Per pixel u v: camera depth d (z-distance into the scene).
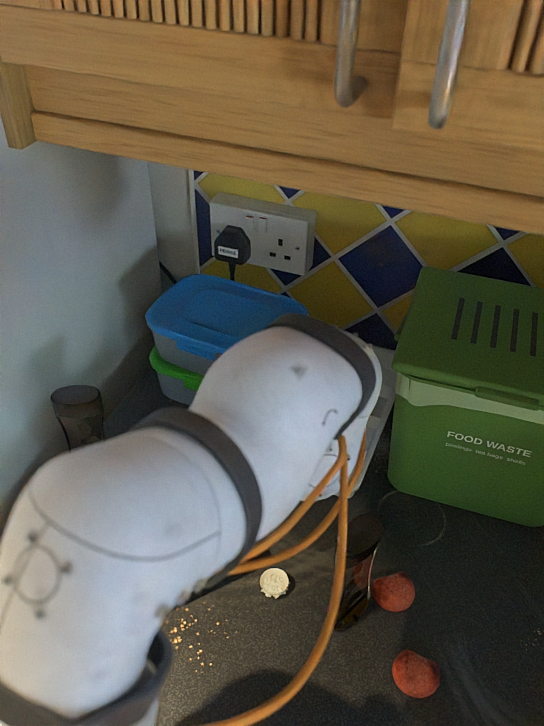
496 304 0.734
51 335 0.803
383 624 0.669
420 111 0.367
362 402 0.398
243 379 0.342
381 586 0.679
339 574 0.382
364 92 0.390
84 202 0.799
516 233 0.817
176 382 0.879
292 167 0.456
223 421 0.341
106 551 0.238
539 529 0.761
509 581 0.709
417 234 0.865
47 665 0.239
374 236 0.890
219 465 0.301
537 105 0.348
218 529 0.286
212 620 0.668
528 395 0.624
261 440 0.340
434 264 0.883
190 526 0.265
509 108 0.353
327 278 0.960
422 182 0.431
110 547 0.238
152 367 0.882
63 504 0.243
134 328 1.002
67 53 0.445
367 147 0.436
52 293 0.783
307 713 0.601
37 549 0.241
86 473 0.250
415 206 0.442
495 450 0.694
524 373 0.645
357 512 0.774
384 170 0.442
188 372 0.860
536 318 0.715
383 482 0.809
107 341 0.934
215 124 0.465
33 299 0.752
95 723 0.243
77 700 0.243
